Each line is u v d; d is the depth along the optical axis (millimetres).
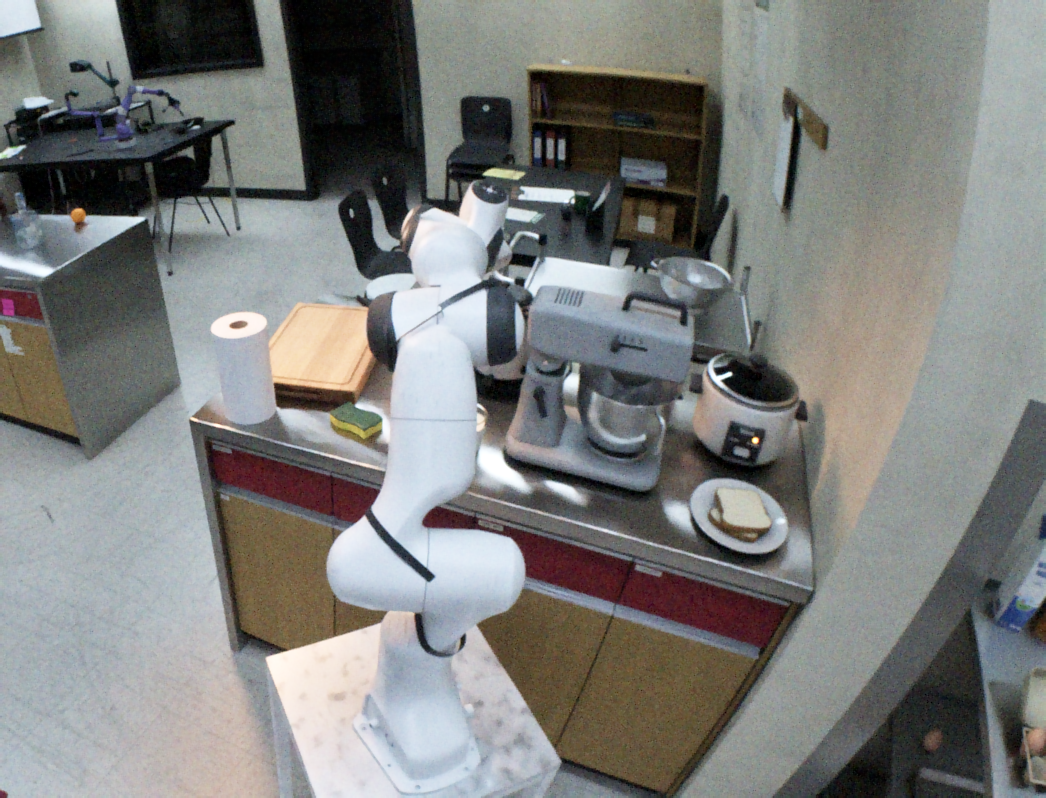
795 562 882
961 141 424
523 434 1290
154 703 2078
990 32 310
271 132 5639
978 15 323
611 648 1222
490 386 1505
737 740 1042
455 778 883
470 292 825
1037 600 520
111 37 6057
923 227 558
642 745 1276
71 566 2680
